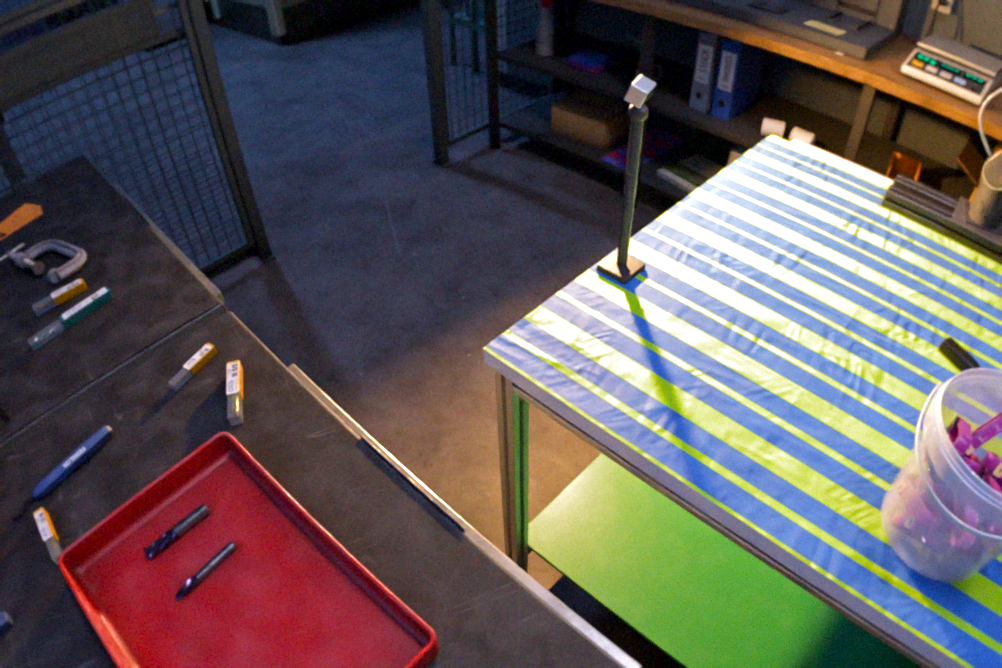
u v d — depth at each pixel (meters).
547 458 1.829
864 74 1.677
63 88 4.426
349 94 3.754
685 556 1.351
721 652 1.187
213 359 0.742
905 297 1.005
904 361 0.897
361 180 2.971
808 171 1.310
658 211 2.735
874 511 0.716
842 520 0.711
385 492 0.609
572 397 0.865
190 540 0.561
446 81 3.841
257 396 0.699
